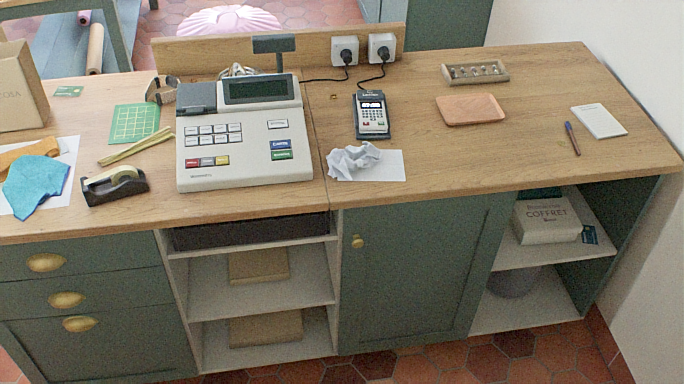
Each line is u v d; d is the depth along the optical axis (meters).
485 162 1.509
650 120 1.721
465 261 1.706
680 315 1.644
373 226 1.519
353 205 1.418
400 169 1.482
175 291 1.595
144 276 1.497
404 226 1.541
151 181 1.434
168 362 1.836
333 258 1.707
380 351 2.120
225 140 1.451
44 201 1.371
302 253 1.899
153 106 1.652
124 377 1.846
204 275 1.828
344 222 1.476
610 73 1.837
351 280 1.666
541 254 1.826
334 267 1.705
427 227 1.560
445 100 1.698
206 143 1.444
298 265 1.863
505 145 1.561
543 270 2.267
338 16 3.953
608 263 1.899
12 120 1.540
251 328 2.014
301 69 1.815
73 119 1.608
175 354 1.793
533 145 1.563
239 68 1.653
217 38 1.700
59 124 1.591
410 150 1.539
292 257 1.886
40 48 3.234
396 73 1.806
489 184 1.450
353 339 1.910
